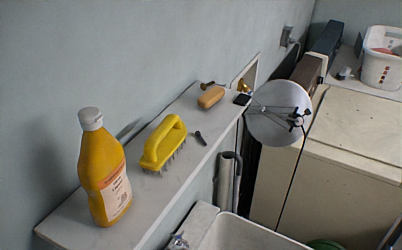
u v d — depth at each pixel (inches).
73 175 23.73
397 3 87.46
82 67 21.18
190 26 32.57
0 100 16.77
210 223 48.20
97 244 20.77
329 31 86.90
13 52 16.59
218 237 52.69
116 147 19.53
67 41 19.44
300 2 78.12
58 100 20.24
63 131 21.45
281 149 61.06
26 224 21.09
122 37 23.81
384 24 91.75
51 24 18.08
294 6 73.47
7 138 17.84
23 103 18.05
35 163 20.17
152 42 27.46
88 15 20.26
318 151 58.26
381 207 57.40
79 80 21.30
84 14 19.95
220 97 33.50
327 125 63.53
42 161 20.63
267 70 69.33
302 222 69.73
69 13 18.93
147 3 25.19
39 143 19.96
